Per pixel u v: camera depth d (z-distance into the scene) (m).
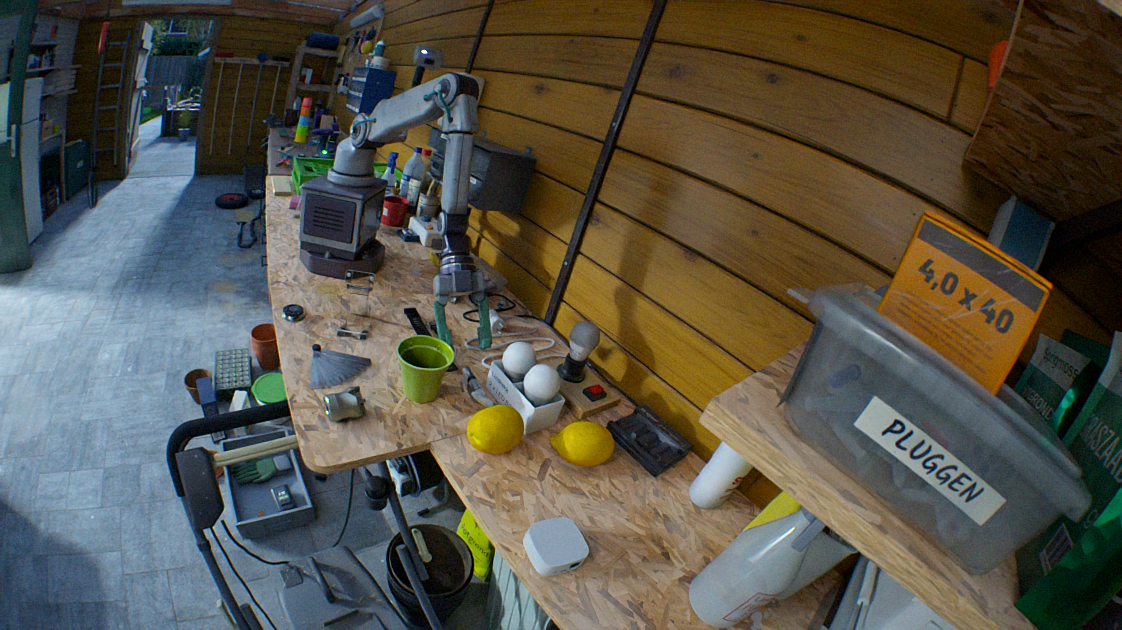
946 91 0.356
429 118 0.673
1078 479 0.092
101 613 0.336
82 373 0.925
